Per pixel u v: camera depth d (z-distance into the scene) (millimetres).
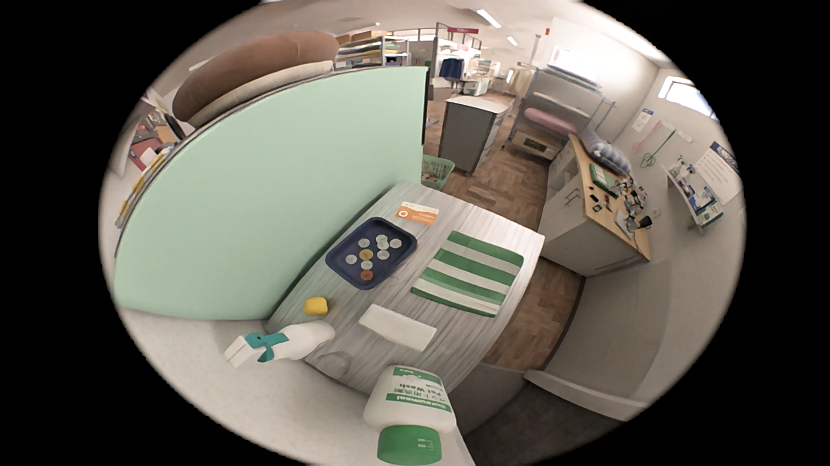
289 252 281
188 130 940
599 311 730
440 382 181
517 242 373
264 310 258
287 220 243
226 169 112
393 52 1301
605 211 688
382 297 301
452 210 413
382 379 162
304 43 80
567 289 1130
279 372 131
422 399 110
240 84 86
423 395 122
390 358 232
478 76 3359
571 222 851
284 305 269
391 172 448
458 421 462
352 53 1281
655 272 436
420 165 577
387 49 1214
